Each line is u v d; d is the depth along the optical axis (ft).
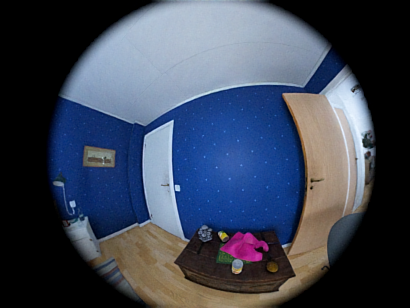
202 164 2.782
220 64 1.696
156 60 1.101
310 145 1.197
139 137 4.257
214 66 1.782
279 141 1.999
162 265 0.974
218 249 1.337
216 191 2.520
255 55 1.132
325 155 0.888
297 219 1.338
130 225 2.406
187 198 2.848
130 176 3.377
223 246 1.408
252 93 2.408
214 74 2.144
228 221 2.241
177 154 3.203
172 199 3.049
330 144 0.768
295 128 1.782
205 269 0.704
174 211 2.968
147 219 3.566
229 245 1.362
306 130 1.259
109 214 1.522
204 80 2.417
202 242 1.638
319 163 1.005
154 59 1.037
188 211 2.780
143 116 3.793
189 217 2.739
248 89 2.474
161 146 3.650
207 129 2.865
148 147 4.139
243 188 2.254
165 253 1.615
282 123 1.978
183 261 0.883
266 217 1.834
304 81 1.211
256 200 2.060
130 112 2.974
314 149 1.121
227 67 1.810
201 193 2.682
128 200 3.007
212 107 2.909
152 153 3.897
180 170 3.071
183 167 3.035
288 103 1.509
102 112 1.604
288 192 1.708
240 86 2.579
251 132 2.344
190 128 3.127
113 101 1.662
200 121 3.008
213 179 2.599
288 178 1.777
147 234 2.442
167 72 1.712
